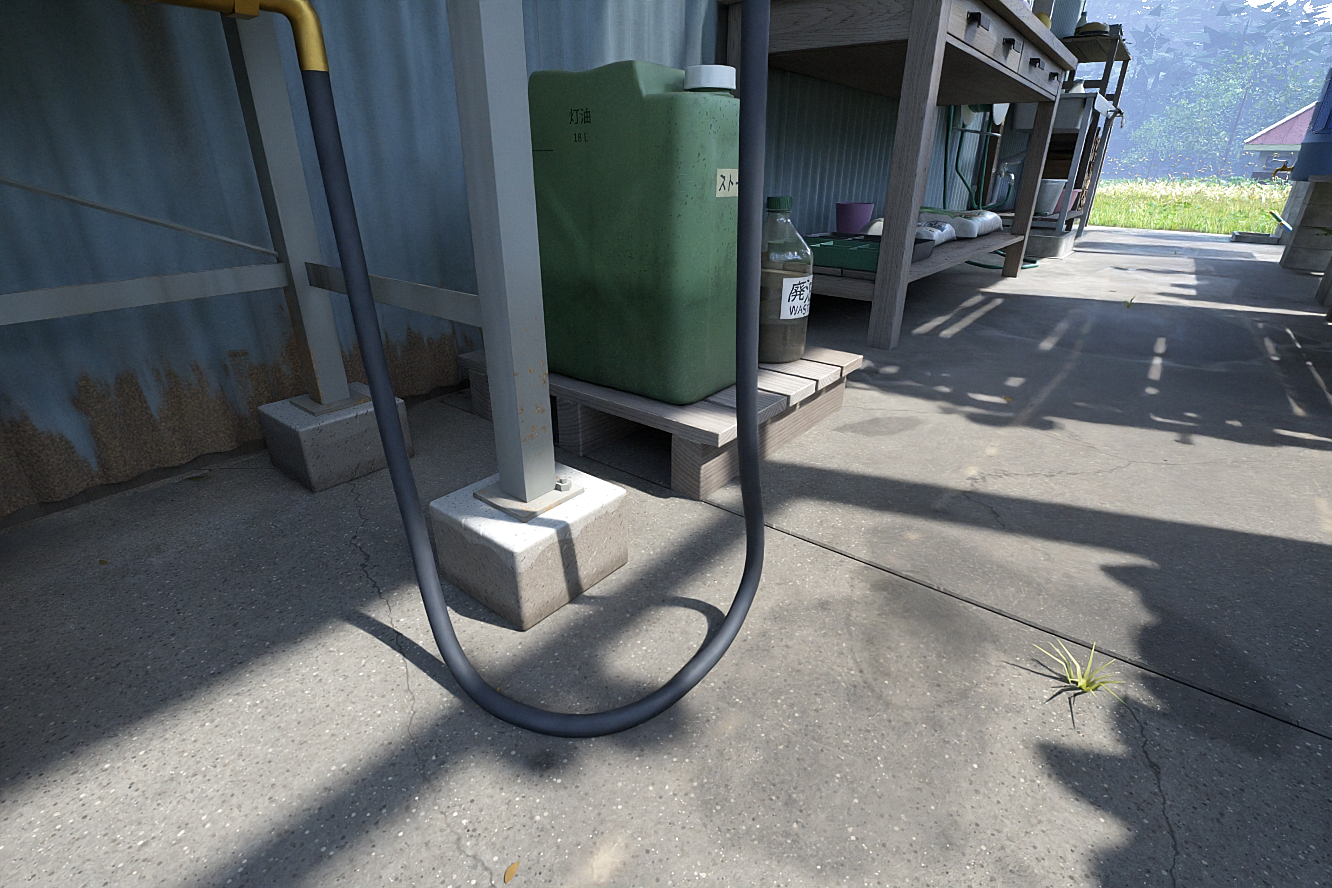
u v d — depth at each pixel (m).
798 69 1.687
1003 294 2.210
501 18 0.453
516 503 0.606
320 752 0.460
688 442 0.793
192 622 0.589
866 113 2.263
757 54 0.362
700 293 0.777
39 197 0.684
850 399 1.181
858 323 1.763
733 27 1.476
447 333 1.134
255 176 0.836
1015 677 0.536
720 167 0.745
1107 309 1.992
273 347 0.925
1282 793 0.432
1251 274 2.784
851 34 1.330
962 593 0.643
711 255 0.773
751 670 0.542
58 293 0.619
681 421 0.791
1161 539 0.739
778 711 0.501
